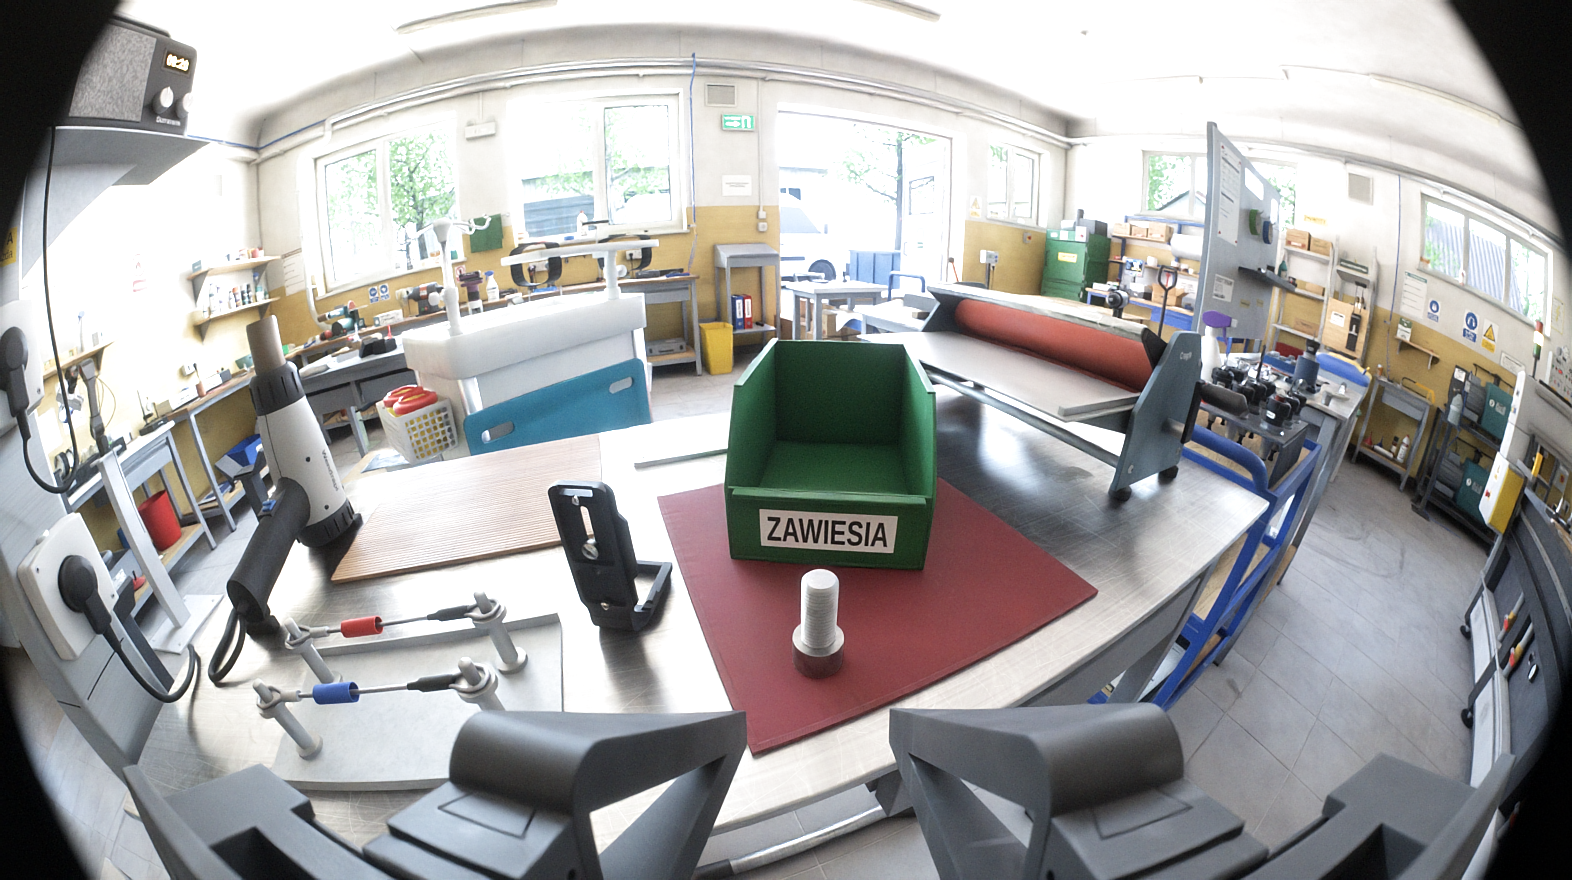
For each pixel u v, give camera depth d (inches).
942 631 11.37
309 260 106.57
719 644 11.21
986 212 201.41
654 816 2.94
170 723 4.57
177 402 51.83
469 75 100.73
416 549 14.22
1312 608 45.26
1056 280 214.60
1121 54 98.47
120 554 30.71
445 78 101.87
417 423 35.76
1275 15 36.73
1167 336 180.09
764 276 177.66
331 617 10.72
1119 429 16.13
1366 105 39.54
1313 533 62.47
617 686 10.06
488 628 9.18
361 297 122.16
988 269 206.32
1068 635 10.96
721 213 162.32
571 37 109.89
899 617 11.93
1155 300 161.51
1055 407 15.24
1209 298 39.30
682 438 22.88
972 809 2.83
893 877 28.78
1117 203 184.52
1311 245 93.02
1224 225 35.92
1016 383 17.84
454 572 13.51
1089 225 190.86
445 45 88.02
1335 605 43.92
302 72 59.90
